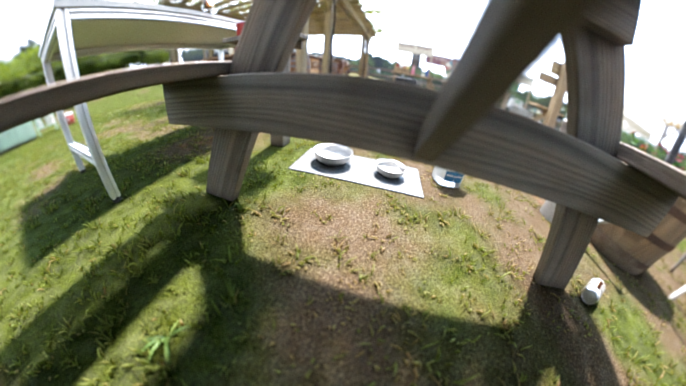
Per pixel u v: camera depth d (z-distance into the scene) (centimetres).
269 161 99.5
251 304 38.6
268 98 39.7
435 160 33.5
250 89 40.0
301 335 33.7
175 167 89.4
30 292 22.6
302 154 108.8
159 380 21.4
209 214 59.9
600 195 19.4
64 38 26.3
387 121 33.6
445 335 32.1
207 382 23.6
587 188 20.7
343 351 31.0
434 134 22.2
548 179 24.7
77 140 152.1
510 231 59.8
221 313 35.7
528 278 40.9
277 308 38.4
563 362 18.7
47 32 26.9
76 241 42.3
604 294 27.0
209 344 29.7
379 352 30.7
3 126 7.6
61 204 56.2
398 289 43.1
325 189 79.6
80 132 194.7
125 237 48.7
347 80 32.4
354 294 42.2
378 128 34.9
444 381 24.1
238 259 48.6
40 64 259.0
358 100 33.6
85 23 36.4
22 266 26.7
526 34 5.5
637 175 12.9
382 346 31.7
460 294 40.3
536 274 39.3
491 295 38.6
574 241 28.5
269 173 88.7
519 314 32.4
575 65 15.9
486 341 29.0
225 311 36.3
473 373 24.1
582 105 17.9
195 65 34.1
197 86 44.5
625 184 15.2
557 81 102.2
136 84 24.2
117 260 41.1
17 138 165.0
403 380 25.6
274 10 32.1
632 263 27.6
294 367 28.2
